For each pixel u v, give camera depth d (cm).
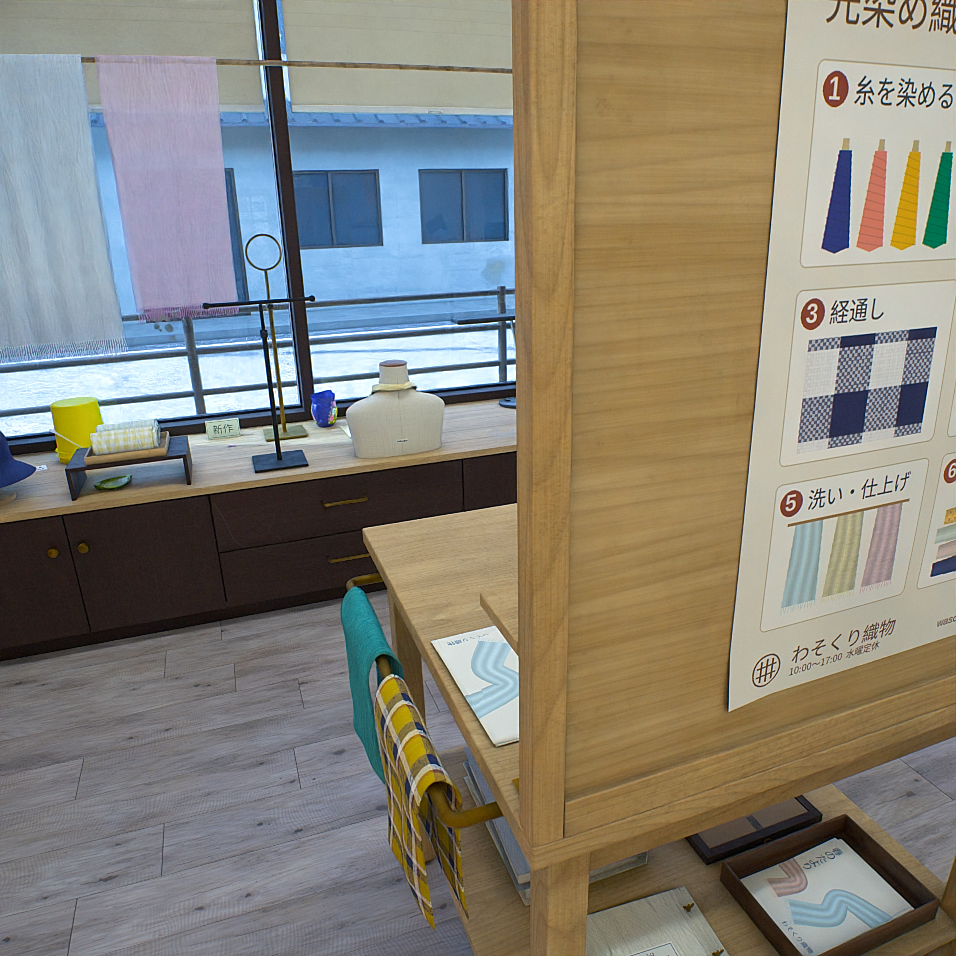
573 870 68.0
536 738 56.9
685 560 57.4
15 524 203.2
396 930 132.4
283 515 230.1
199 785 168.7
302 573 238.6
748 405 54.7
